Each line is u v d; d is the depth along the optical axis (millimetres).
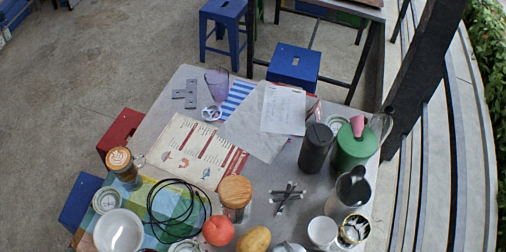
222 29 2403
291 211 882
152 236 826
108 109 2057
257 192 917
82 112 2039
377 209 1429
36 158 1801
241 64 2325
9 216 1525
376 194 1478
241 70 2287
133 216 802
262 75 2260
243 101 1117
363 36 2586
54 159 1805
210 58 2361
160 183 922
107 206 863
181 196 903
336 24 2673
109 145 1355
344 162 893
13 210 1555
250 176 948
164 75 2251
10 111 2041
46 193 1657
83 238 804
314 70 1656
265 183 934
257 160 981
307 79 1615
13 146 1846
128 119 1444
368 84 2234
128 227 827
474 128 2014
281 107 1103
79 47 2472
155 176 940
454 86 911
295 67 1666
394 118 1118
